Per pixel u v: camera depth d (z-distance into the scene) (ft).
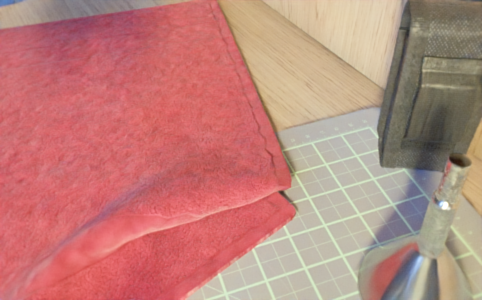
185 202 1.011
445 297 0.835
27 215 1.086
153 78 1.481
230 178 1.087
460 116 0.983
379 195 1.108
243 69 1.501
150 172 1.158
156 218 0.979
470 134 1.041
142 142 1.268
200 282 0.945
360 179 1.147
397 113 1.029
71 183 1.154
